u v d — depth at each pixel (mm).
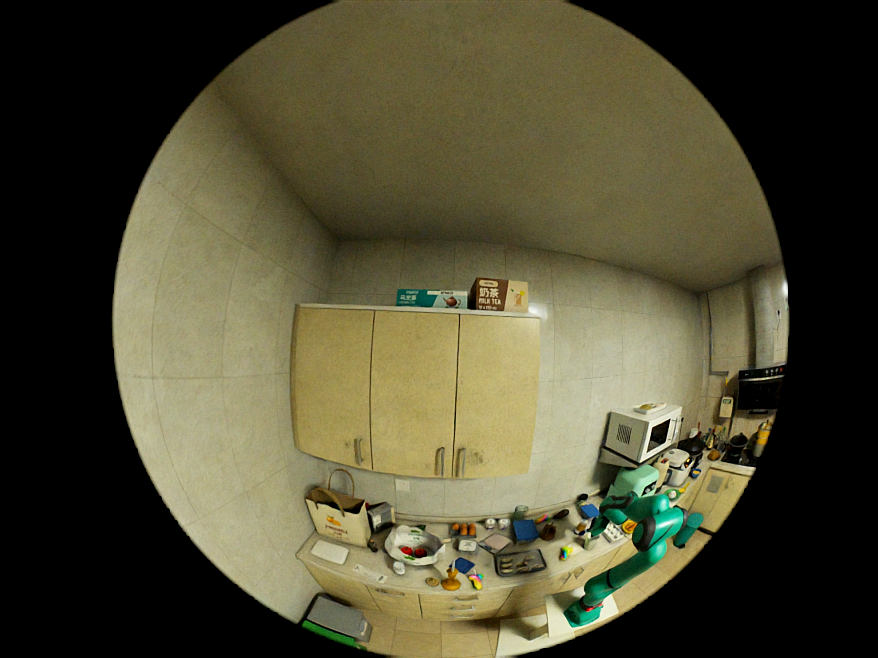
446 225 1053
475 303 914
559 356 1130
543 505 979
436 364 790
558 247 1163
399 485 981
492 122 434
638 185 497
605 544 451
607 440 1005
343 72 211
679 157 243
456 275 1177
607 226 839
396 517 929
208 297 329
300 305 802
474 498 988
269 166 448
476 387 782
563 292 1187
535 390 785
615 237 912
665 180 389
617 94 185
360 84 271
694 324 1221
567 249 1167
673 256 867
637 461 682
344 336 792
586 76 179
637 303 1205
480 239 1181
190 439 173
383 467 718
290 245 731
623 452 823
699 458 555
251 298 536
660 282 1251
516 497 992
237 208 376
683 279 1117
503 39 140
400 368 783
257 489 383
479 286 910
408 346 796
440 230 1105
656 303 1217
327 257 1081
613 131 325
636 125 252
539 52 156
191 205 174
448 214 954
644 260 1057
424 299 886
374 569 457
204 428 250
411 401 766
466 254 1198
